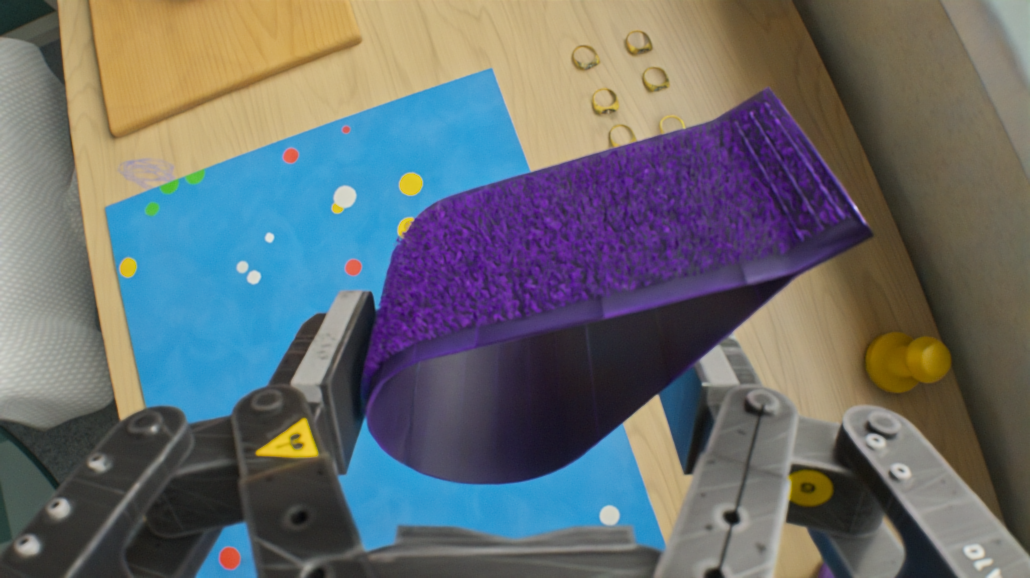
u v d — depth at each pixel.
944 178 0.363
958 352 0.397
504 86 0.420
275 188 0.409
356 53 0.428
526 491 0.372
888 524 0.365
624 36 0.424
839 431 0.093
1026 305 0.324
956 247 0.371
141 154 0.420
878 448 0.085
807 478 0.091
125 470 0.082
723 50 0.421
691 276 0.098
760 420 0.092
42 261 0.530
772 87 0.415
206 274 0.401
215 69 0.416
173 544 0.093
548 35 0.426
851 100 0.431
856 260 0.393
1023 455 0.356
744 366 0.114
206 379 0.389
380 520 0.372
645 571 0.070
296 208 0.407
